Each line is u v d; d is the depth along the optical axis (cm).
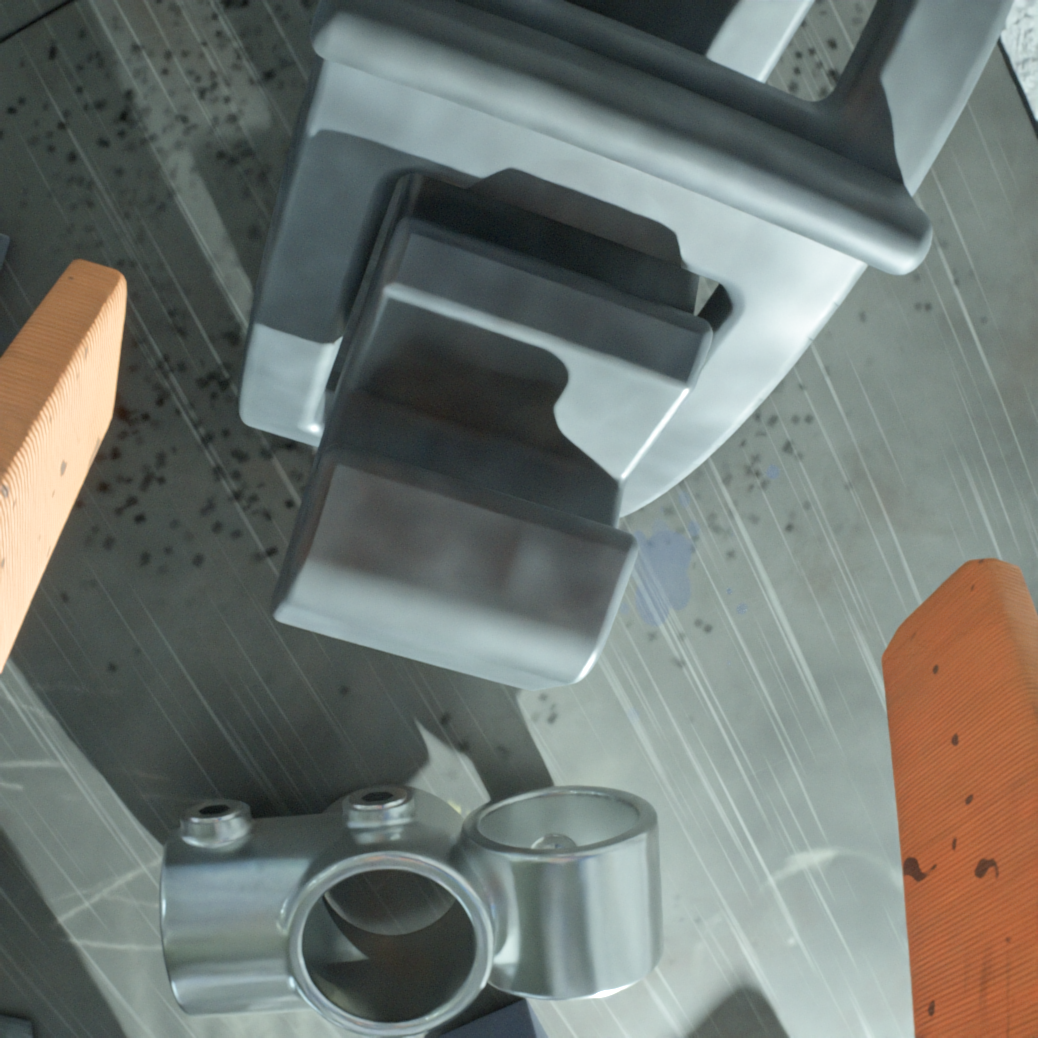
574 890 27.0
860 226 9.0
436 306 10.0
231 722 30.9
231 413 29.3
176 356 28.7
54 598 29.4
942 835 7.0
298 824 28.7
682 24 10.6
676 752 33.3
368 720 31.5
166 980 32.2
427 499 10.2
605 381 10.5
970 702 7.1
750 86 9.2
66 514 6.6
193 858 27.4
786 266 10.2
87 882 31.1
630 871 27.6
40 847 30.7
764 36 10.5
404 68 8.3
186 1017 32.5
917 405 32.4
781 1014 36.0
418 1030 26.9
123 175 27.6
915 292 31.7
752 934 35.1
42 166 27.2
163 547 29.7
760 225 9.9
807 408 31.8
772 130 9.1
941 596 7.9
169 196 27.9
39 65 26.7
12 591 5.7
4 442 5.1
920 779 7.4
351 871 26.4
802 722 33.8
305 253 10.7
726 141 8.7
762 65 10.8
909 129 9.2
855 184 9.0
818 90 30.1
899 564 33.3
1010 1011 5.8
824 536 32.7
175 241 28.2
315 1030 33.3
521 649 10.8
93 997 31.9
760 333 10.9
